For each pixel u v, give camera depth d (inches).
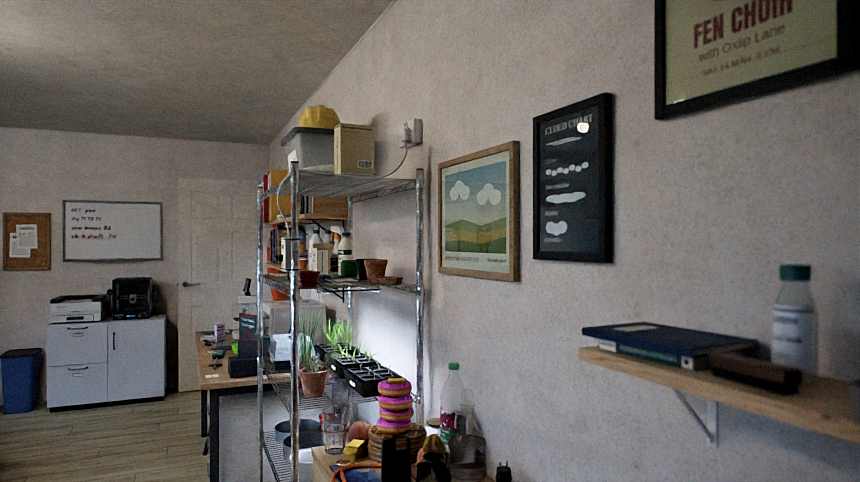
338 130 74.58
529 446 54.08
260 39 105.52
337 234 101.84
